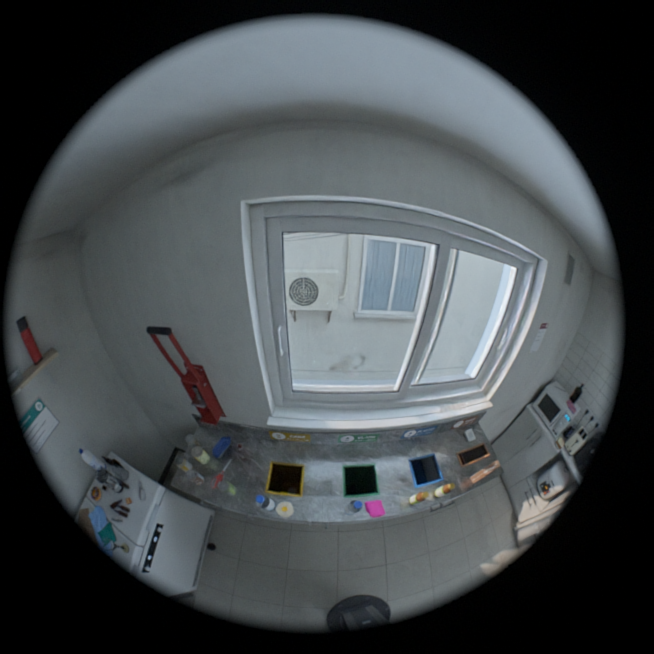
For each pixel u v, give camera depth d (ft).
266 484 2.287
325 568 1.790
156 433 3.842
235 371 2.353
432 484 2.030
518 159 0.500
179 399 2.876
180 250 1.607
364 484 3.408
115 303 1.944
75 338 1.661
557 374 2.356
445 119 0.586
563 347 1.953
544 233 1.062
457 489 1.761
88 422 1.595
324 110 0.841
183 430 3.606
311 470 2.593
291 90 0.575
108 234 1.408
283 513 1.776
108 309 2.008
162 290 1.831
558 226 0.871
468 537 1.484
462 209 1.268
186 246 1.589
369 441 3.033
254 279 1.978
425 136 0.945
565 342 1.874
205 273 1.731
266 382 2.531
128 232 1.446
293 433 2.942
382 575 1.345
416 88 0.378
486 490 2.676
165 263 1.671
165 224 1.457
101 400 2.175
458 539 1.598
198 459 2.325
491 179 1.004
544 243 1.132
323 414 2.867
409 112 0.671
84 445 1.229
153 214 1.384
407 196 1.304
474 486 1.661
